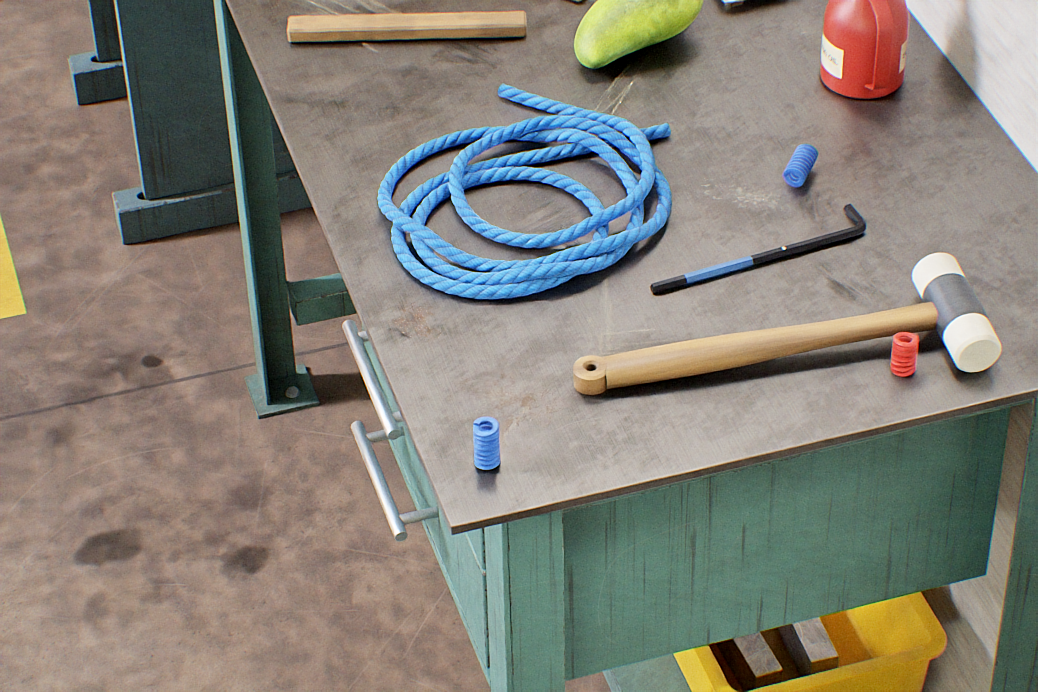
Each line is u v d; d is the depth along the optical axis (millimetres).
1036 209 2156
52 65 3845
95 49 3745
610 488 1910
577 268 2077
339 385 3285
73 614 2989
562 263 2075
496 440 1907
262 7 2412
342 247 2135
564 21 2384
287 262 3478
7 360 3334
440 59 2341
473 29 2354
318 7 2410
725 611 2187
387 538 3074
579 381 1982
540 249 2128
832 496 2135
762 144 2233
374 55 2348
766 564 2165
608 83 2307
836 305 2066
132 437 3218
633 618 2156
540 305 2073
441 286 2080
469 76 2320
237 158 3002
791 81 2304
